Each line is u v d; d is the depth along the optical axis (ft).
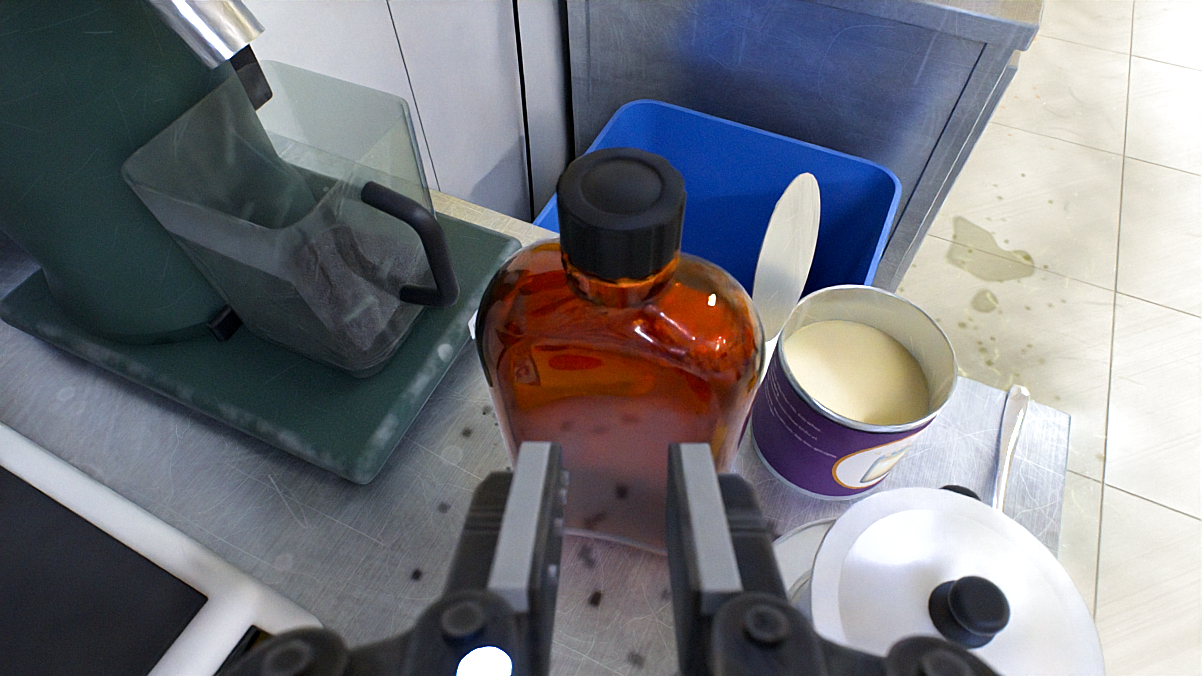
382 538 1.080
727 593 0.281
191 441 1.183
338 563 1.058
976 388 1.228
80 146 0.897
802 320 1.073
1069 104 6.200
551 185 3.794
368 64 2.154
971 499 0.615
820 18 2.614
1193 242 5.204
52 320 1.216
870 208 2.868
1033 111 6.147
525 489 0.344
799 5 2.612
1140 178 5.622
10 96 0.820
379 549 1.070
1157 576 3.770
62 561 0.743
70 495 0.800
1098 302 4.879
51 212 0.956
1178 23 6.945
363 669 0.261
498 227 1.474
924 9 2.372
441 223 1.346
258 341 1.184
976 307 4.861
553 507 0.349
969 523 0.599
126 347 1.180
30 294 1.251
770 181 3.024
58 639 0.697
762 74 2.900
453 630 0.252
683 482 0.349
